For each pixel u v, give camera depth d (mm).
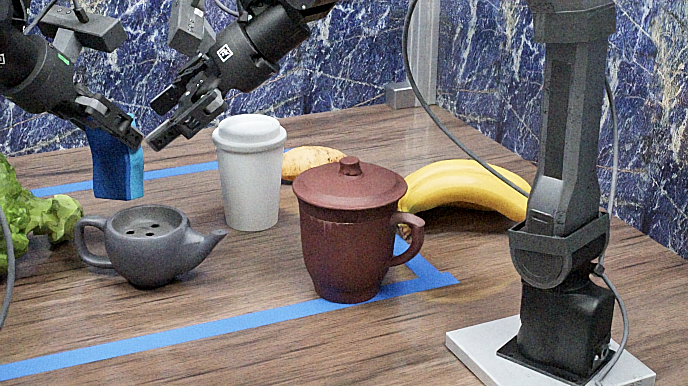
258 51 1157
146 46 1558
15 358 1037
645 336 1086
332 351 1056
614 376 986
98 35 1075
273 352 1053
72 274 1201
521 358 1008
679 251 1256
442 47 1718
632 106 1294
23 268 1213
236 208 1297
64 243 1275
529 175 1486
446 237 1299
